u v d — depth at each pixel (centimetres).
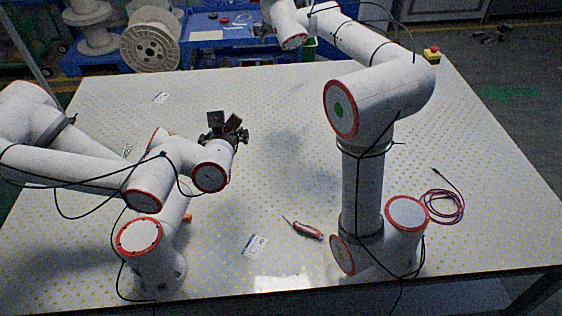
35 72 135.2
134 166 67.1
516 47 337.0
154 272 92.8
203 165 75.9
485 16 367.1
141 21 254.3
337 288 102.5
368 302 148.4
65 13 300.5
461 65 317.2
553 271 109.8
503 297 148.6
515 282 177.1
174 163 73.9
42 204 123.7
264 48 248.1
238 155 138.4
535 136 250.6
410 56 69.7
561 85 292.6
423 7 354.2
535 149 241.7
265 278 102.9
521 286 175.6
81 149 87.5
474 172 129.5
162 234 89.9
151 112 158.7
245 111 157.6
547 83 295.0
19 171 68.3
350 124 63.6
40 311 97.7
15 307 98.6
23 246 112.2
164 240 91.2
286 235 112.8
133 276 104.3
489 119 150.0
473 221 114.9
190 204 122.3
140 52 242.4
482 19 368.4
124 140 146.0
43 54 348.2
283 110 157.5
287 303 148.8
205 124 152.0
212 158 77.4
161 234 89.4
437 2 351.6
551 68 310.5
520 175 128.0
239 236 112.9
